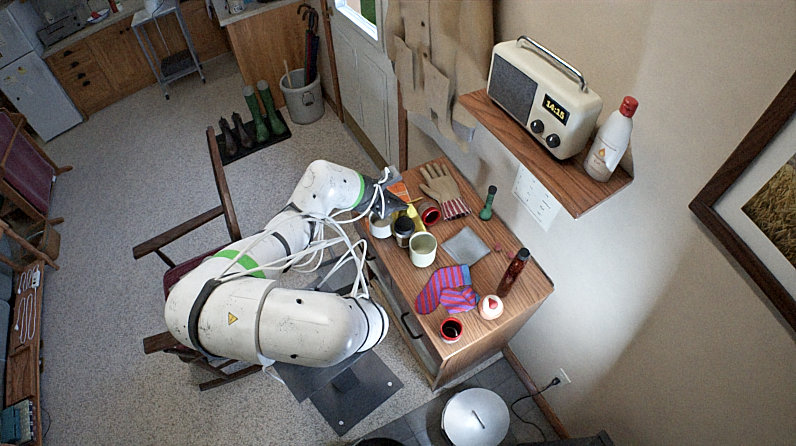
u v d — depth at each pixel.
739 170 0.426
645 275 0.732
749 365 0.506
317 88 2.574
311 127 2.732
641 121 0.596
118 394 1.565
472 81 0.908
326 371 0.983
